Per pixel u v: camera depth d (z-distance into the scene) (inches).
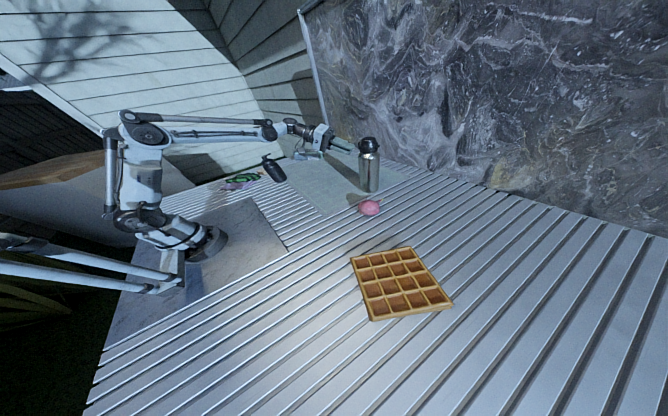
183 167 91.84
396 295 13.44
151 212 14.99
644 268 13.40
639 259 14.15
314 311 14.18
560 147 16.25
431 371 10.56
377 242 18.89
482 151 21.41
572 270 14.01
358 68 27.07
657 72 11.02
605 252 14.76
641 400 8.74
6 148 81.27
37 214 43.69
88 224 48.55
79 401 30.24
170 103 74.17
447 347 11.33
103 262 10.30
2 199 38.59
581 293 13.00
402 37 20.10
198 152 90.98
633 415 8.44
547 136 16.43
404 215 21.66
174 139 14.00
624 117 12.85
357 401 10.01
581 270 13.90
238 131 16.71
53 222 46.95
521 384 9.93
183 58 67.90
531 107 16.02
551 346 10.86
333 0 23.31
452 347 11.29
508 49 14.88
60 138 116.35
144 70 64.79
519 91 15.95
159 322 15.02
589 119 14.06
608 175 15.17
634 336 10.84
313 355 11.94
